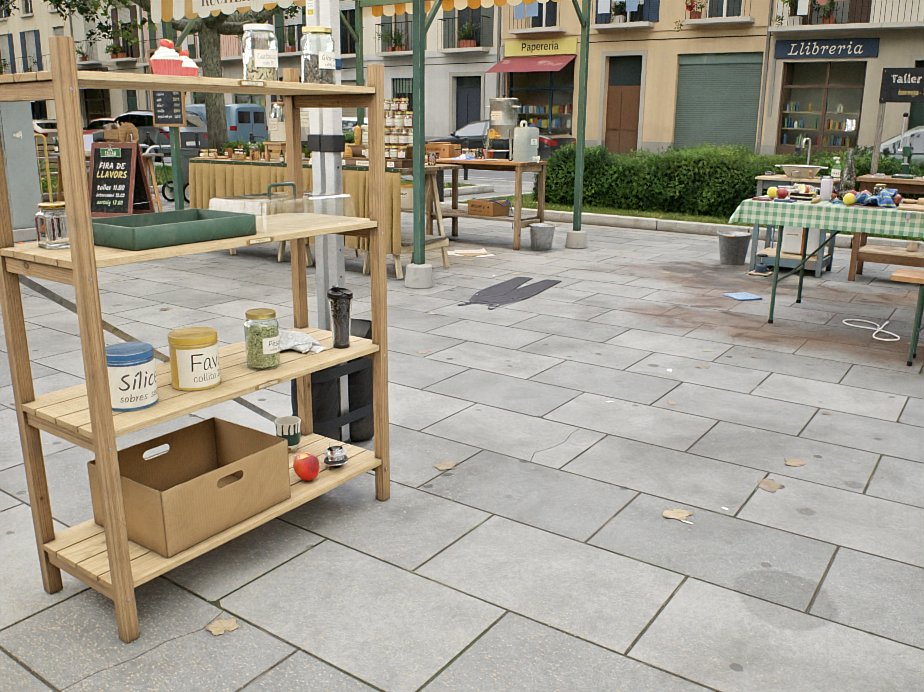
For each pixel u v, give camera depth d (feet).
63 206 5.608
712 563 7.035
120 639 5.877
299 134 7.829
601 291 18.613
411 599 6.461
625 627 6.120
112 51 126.633
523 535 7.501
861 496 8.335
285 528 7.571
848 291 19.027
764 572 6.892
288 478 7.107
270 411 10.639
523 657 5.762
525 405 10.987
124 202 27.343
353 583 6.676
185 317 15.697
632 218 30.043
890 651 5.819
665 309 16.862
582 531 7.587
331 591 6.555
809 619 6.218
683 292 18.623
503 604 6.409
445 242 20.991
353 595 6.504
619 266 21.969
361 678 5.516
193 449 7.387
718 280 20.136
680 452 9.454
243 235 6.311
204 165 22.469
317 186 8.818
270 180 21.104
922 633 6.029
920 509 8.046
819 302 17.761
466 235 27.702
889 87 20.109
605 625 6.144
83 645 5.794
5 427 9.932
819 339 14.598
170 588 6.552
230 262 21.916
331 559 7.042
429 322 15.515
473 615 6.258
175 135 22.872
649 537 7.481
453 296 17.878
